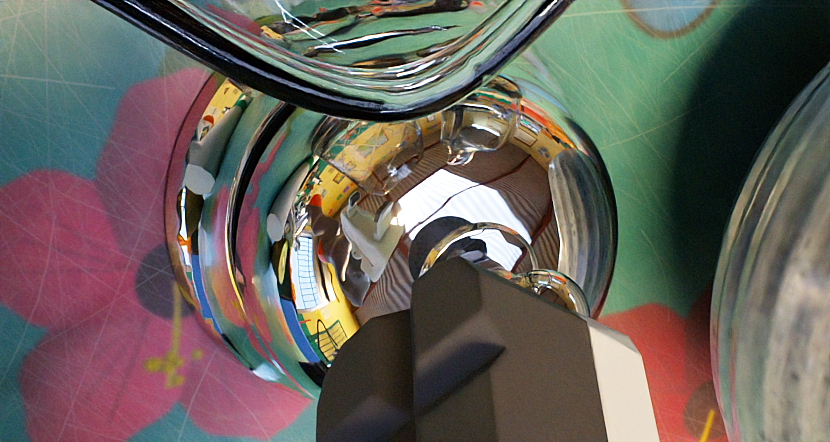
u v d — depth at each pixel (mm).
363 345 88
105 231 236
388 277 203
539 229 210
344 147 204
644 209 274
